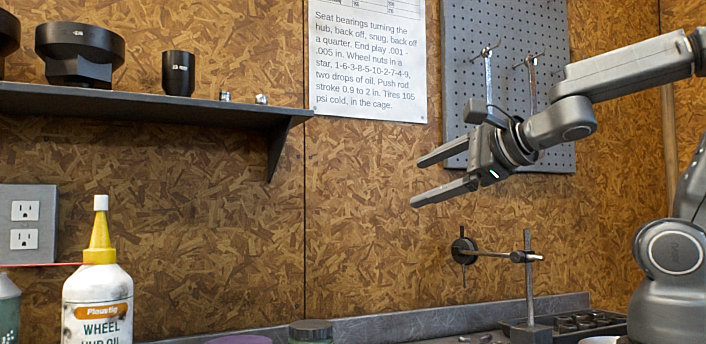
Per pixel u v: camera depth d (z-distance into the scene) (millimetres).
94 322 570
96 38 636
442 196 653
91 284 575
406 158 994
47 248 664
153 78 791
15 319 562
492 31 1097
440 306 1001
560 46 1191
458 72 1045
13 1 716
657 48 518
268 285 848
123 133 767
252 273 837
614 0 1330
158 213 780
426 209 1005
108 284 583
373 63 974
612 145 1276
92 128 748
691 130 1326
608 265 1232
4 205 646
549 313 1107
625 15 1346
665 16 1398
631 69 524
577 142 1217
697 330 464
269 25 887
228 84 845
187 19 824
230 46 852
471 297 1037
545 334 820
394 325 931
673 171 1105
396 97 991
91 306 570
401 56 1004
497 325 1039
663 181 1361
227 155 834
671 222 489
